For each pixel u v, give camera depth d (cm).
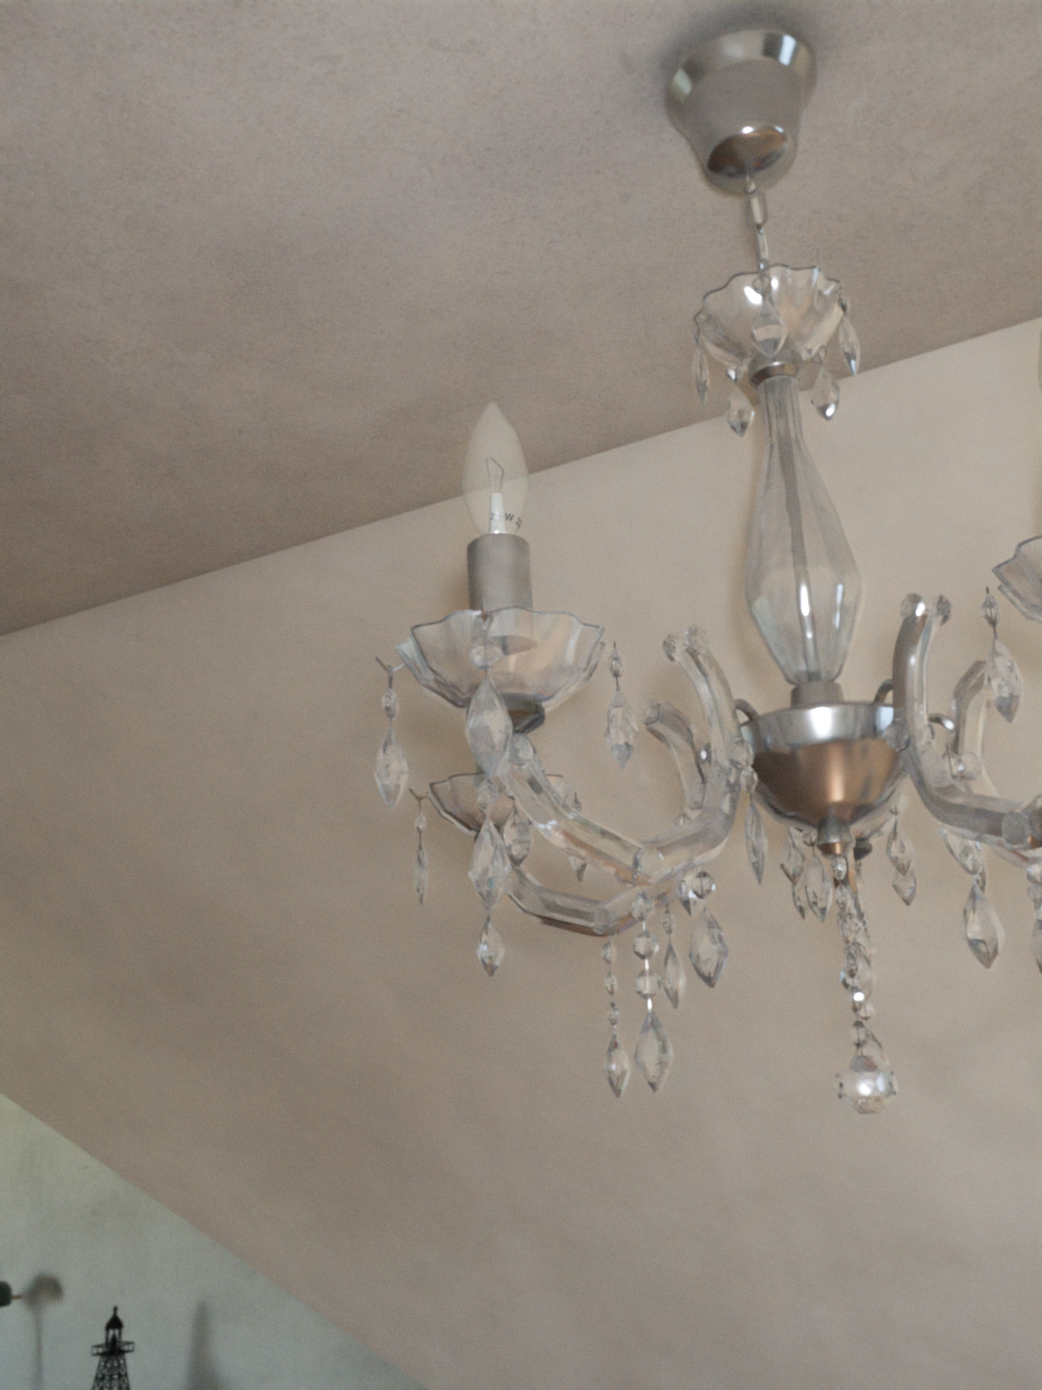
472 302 107.4
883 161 93.6
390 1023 188.7
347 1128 204.8
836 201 97.5
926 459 122.6
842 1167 173.9
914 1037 158.6
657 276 105.2
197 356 113.2
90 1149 232.2
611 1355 212.8
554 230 99.1
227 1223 230.0
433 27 80.3
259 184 92.9
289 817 174.0
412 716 158.4
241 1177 221.3
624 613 141.5
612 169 93.0
